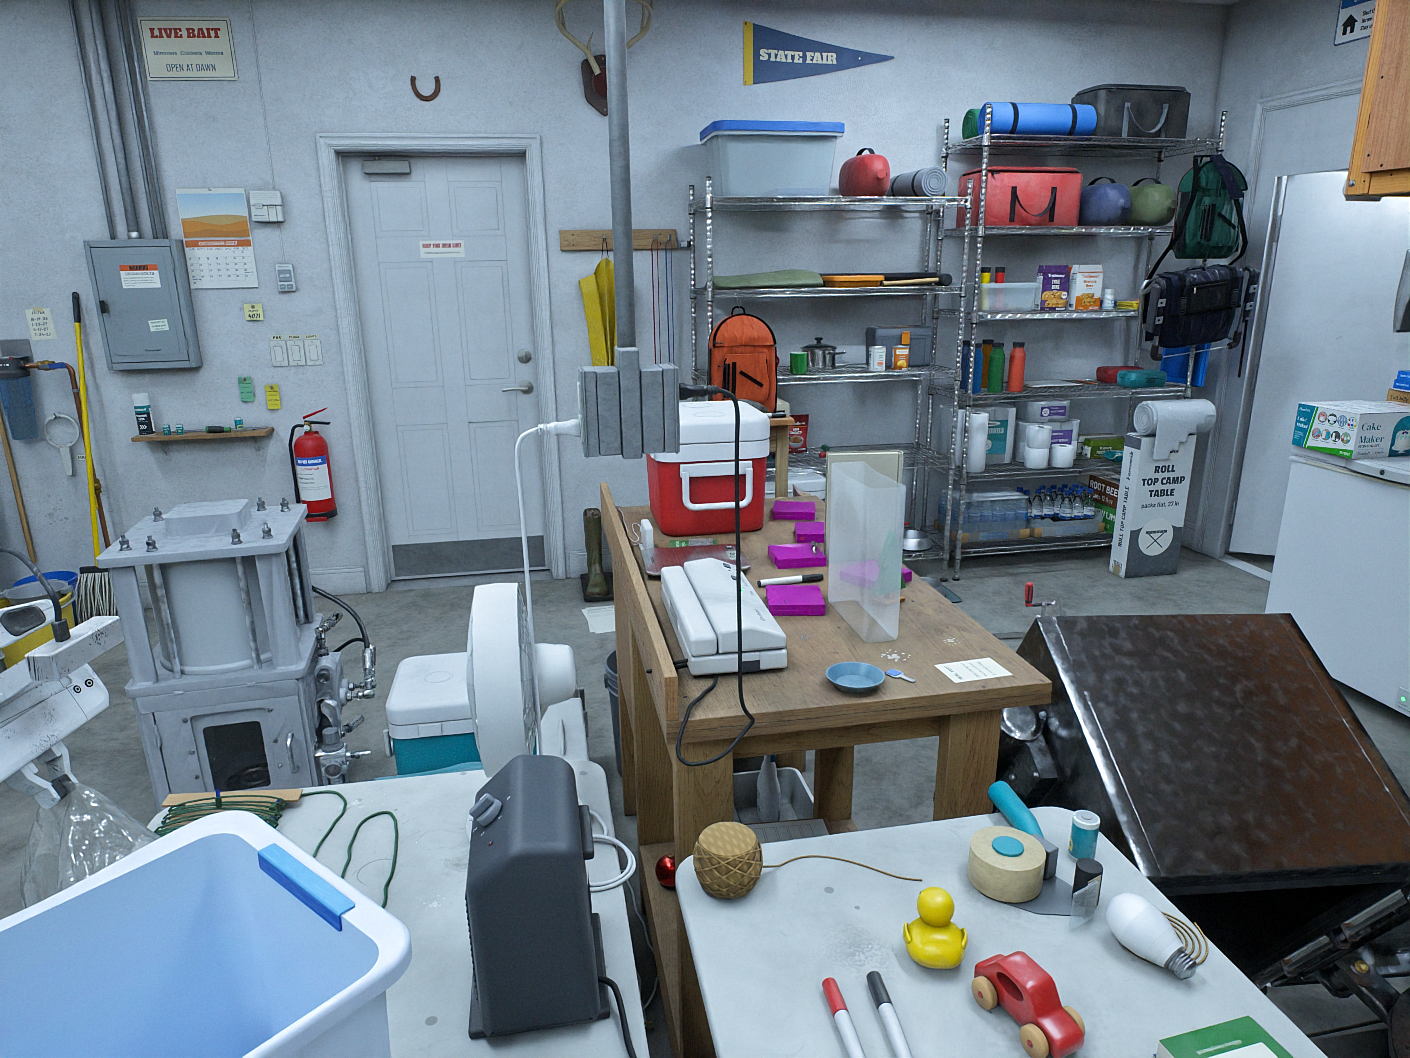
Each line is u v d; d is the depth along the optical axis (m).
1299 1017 1.838
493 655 1.106
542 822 0.905
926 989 0.989
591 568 4.358
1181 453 4.301
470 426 4.382
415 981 1.009
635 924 2.143
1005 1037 0.925
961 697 1.340
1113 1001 0.967
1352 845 1.368
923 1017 0.952
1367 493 3.022
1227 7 4.368
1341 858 1.351
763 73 4.059
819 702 1.309
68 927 0.646
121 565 2.204
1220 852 1.343
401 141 3.861
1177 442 4.246
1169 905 1.111
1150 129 4.124
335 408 4.131
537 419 4.430
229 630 2.363
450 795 1.371
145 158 3.708
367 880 1.179
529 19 3.828
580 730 1.990
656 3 3.902
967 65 4.220
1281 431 4.429
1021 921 1.090
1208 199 3.951
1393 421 3.028
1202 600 4.139
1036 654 1.635
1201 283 3.988
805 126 3.726
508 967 0.895
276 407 4.069
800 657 1.461
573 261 4.143
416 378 4.269
